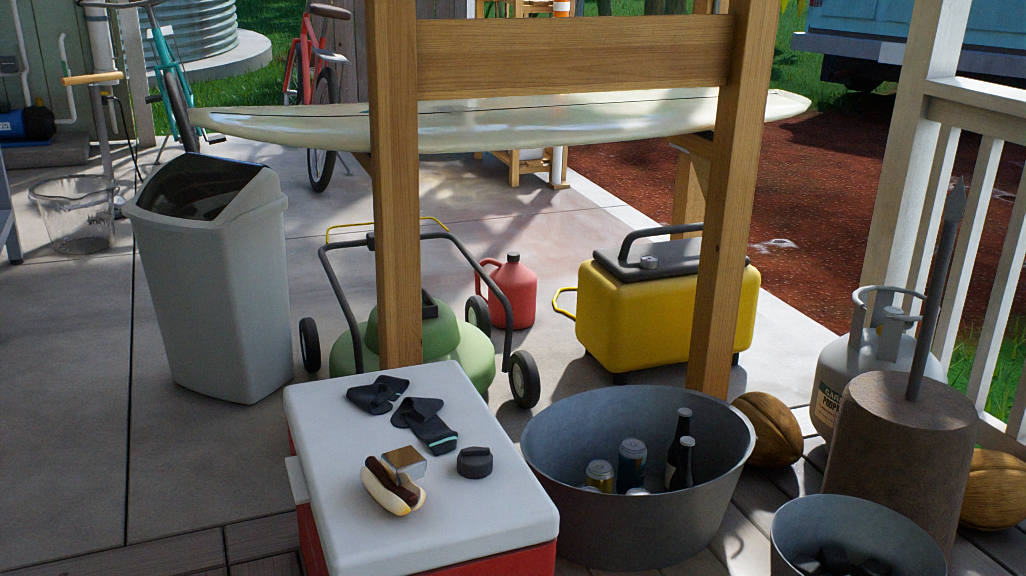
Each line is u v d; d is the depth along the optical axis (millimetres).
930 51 2226
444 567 1432
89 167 4702
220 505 2099
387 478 1475
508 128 2171
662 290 2582
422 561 1400
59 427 2393
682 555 1945
